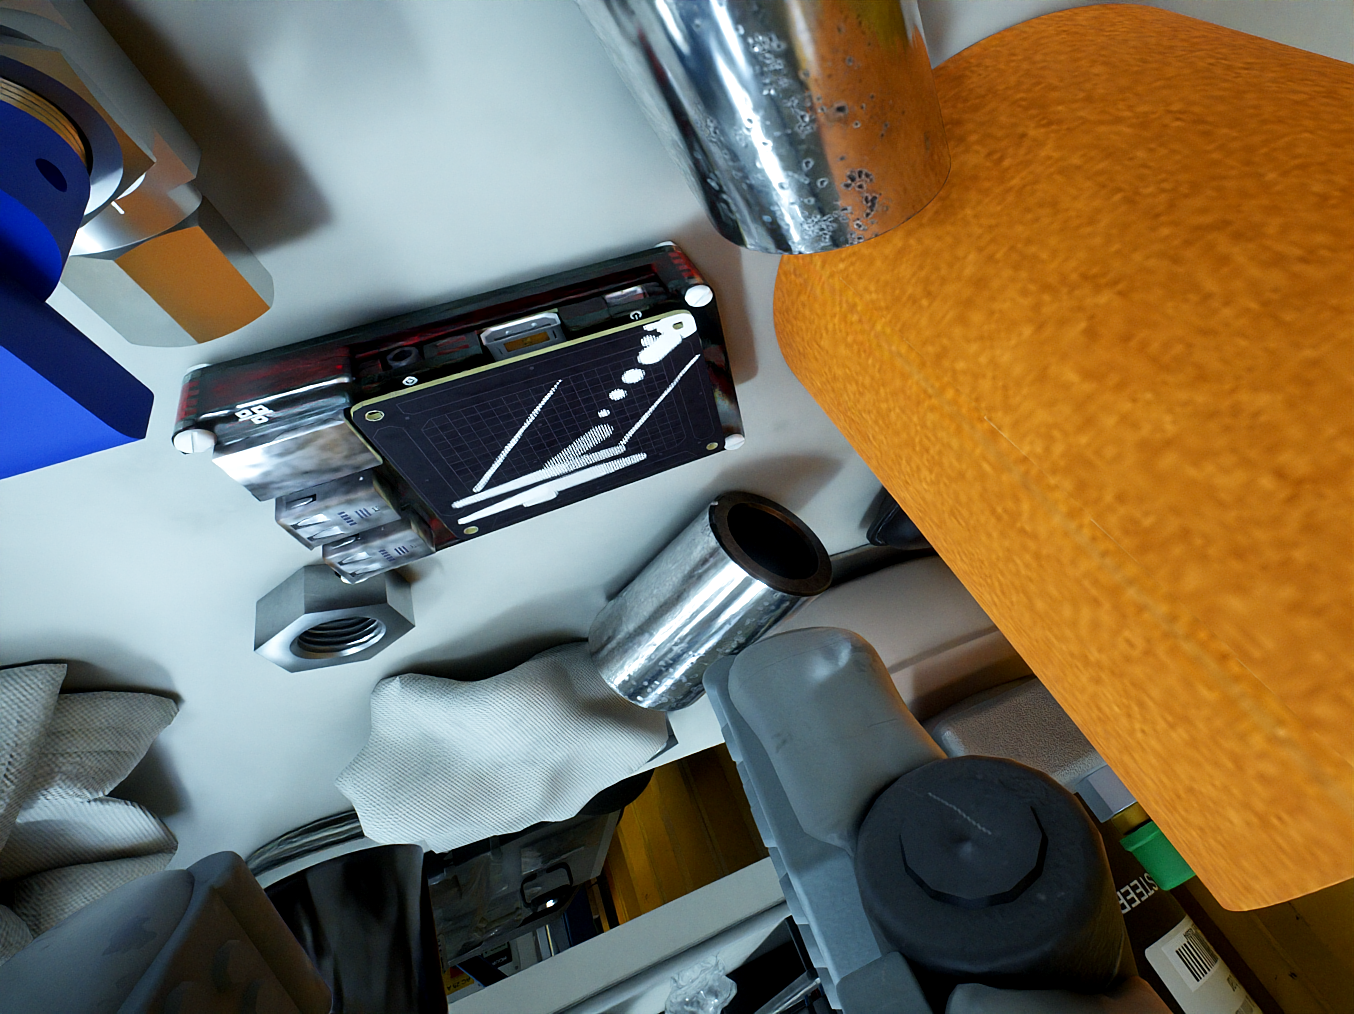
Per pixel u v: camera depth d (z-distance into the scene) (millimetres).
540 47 128
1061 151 134
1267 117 122
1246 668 94
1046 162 134
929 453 143
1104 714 118
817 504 280
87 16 94
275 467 136
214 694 210
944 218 143
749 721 53
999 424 126
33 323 70
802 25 96
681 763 1410
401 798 225
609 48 106
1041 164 135
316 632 198
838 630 61
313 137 123
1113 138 130
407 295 150
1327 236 103
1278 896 95
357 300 146
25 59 79
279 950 52
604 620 243
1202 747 100
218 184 122
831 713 51
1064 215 127
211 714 216
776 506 255
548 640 267
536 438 160
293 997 53
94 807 195
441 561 212
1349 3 208
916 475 151
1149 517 104
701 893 437
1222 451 99
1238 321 103
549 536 225
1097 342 115
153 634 185
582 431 164
